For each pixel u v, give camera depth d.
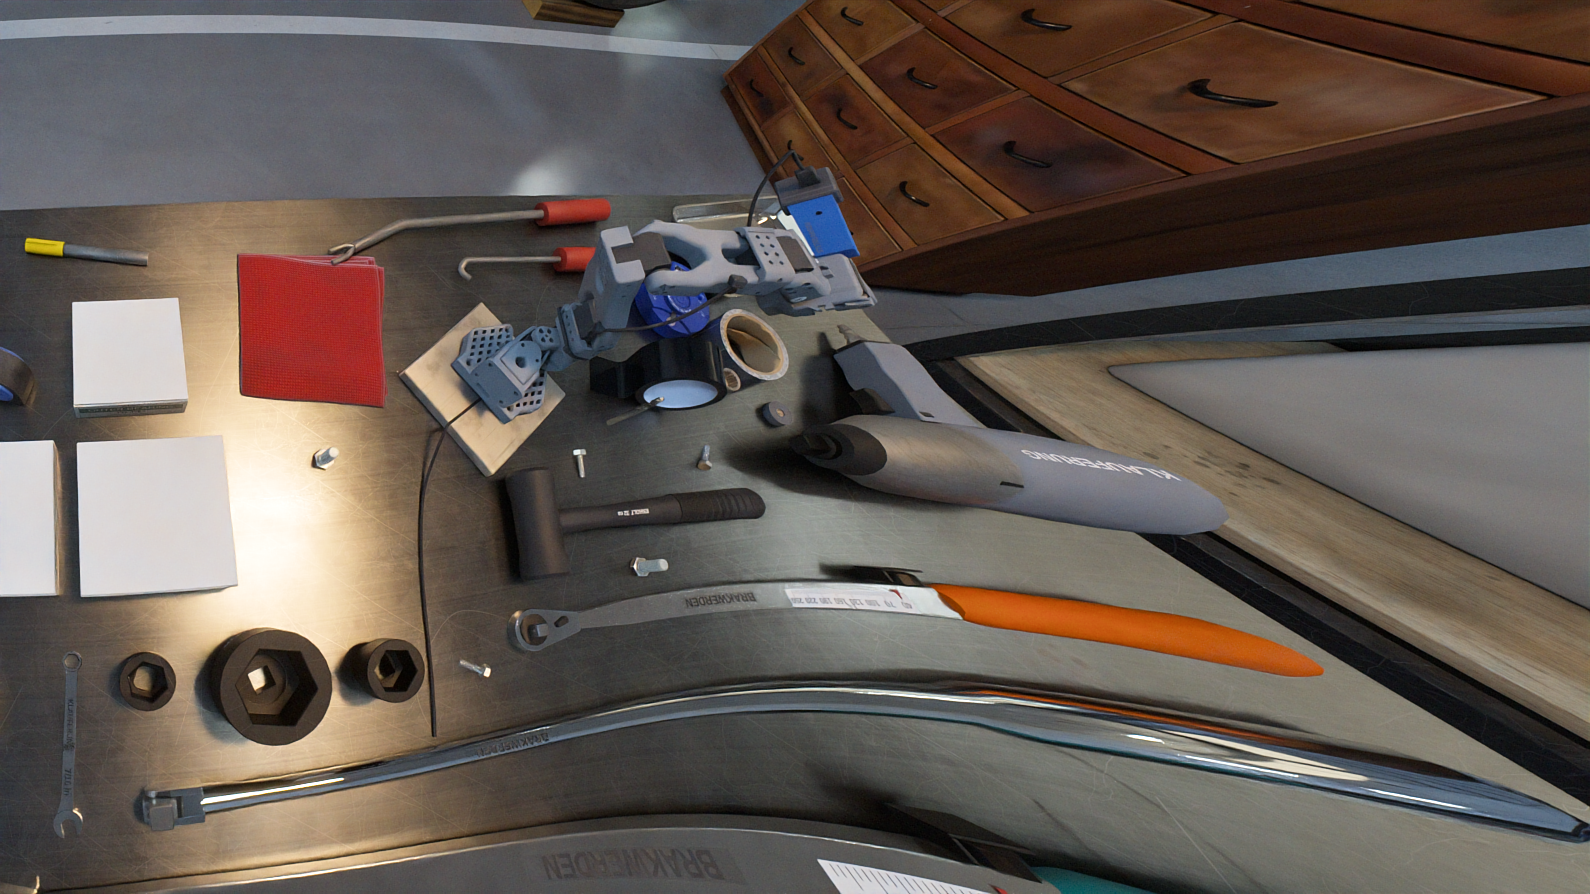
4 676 0.500
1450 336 1.319
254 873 0.410
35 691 0.494
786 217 0.727
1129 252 1.397
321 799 0.447
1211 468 1.217
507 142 1.923
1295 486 1.208
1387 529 1.178
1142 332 1.158
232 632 0.520
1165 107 1.249
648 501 0.541
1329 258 1.717
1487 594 1.137
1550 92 1.087
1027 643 0.506
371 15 2.219
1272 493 1.198
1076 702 0.471
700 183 1.867
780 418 0.597
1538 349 1.125
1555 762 1.057
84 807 0.447
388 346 0.657
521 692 0.482
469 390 0.614
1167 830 0.459
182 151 1.871
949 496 0.514
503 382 0.555
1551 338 1.284
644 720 0.446
